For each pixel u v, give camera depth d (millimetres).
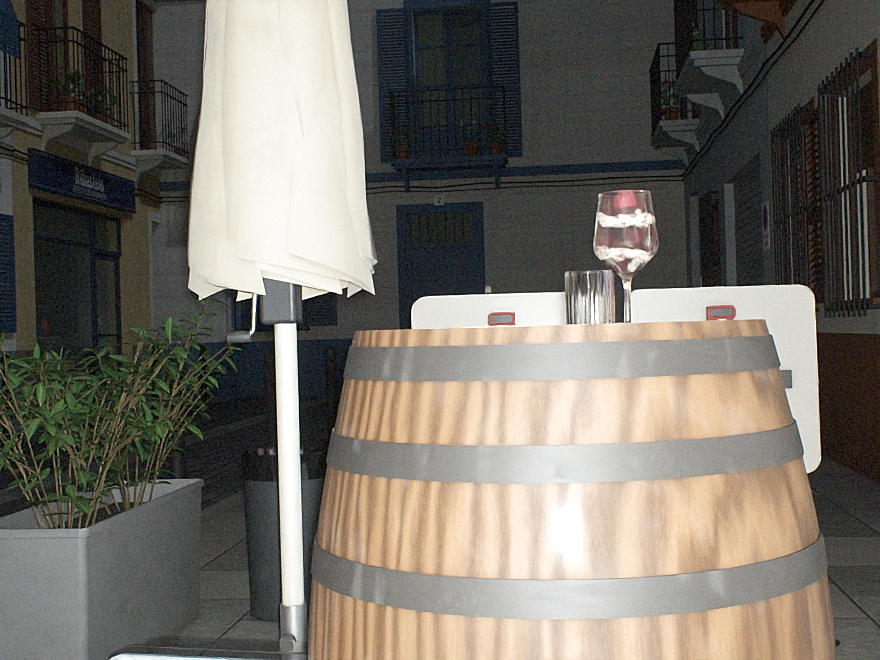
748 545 1292
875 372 6644
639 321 3795
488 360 1301
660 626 1235
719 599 1256
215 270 2391
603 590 1230
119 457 3664
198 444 10245
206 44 2539
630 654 1227
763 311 3754
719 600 1256
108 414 3379
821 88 7444
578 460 1256
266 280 2524
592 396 1274
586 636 1227
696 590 1248
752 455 1322
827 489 6457
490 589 1249
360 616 1348
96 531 3081
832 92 7111
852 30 6956
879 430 6595
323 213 2394
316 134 2407
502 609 1242
